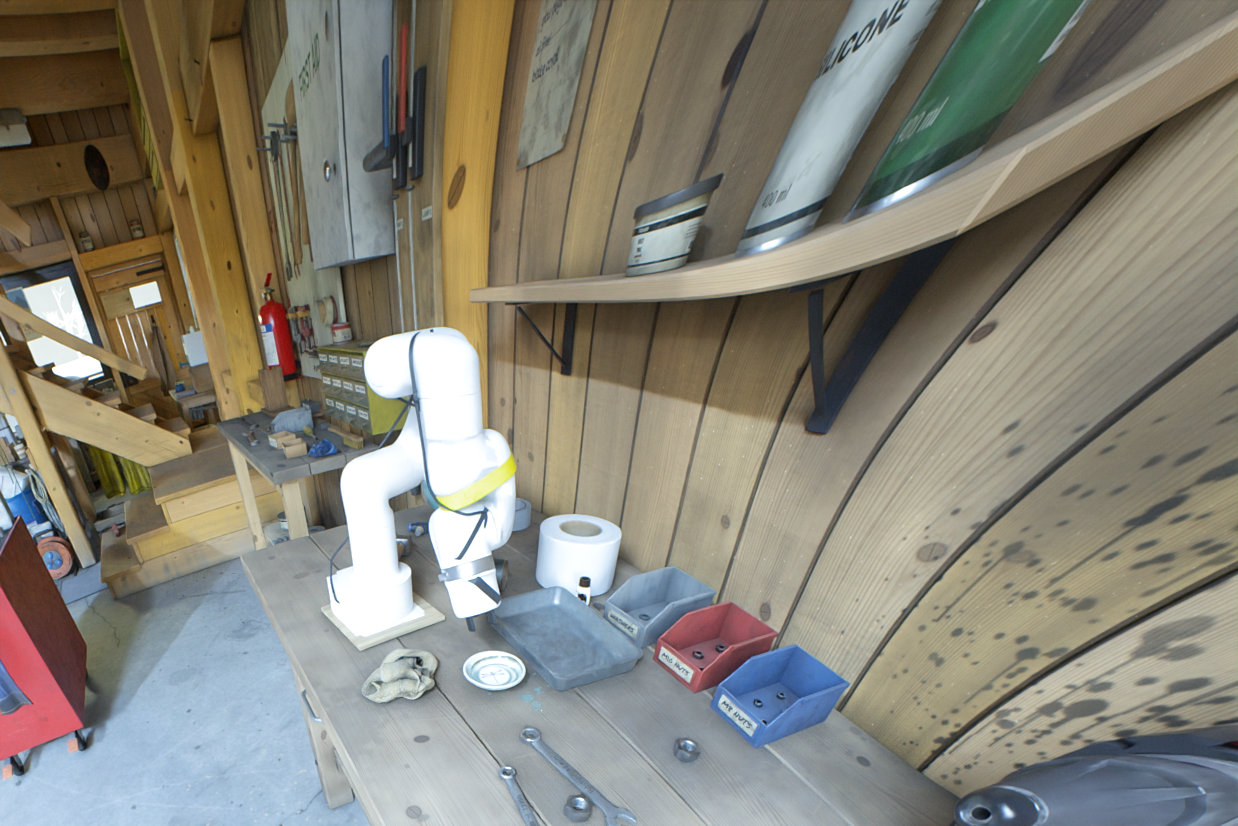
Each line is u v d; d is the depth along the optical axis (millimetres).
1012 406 450
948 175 412
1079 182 423
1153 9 409
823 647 674
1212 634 417
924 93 408
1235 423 398
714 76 577
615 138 673
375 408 1532
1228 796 271
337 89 1032
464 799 685
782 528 663
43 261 4090
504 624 858
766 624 758
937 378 478
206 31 1678
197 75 1894
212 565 3308
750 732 658
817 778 612
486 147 837
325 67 1047
